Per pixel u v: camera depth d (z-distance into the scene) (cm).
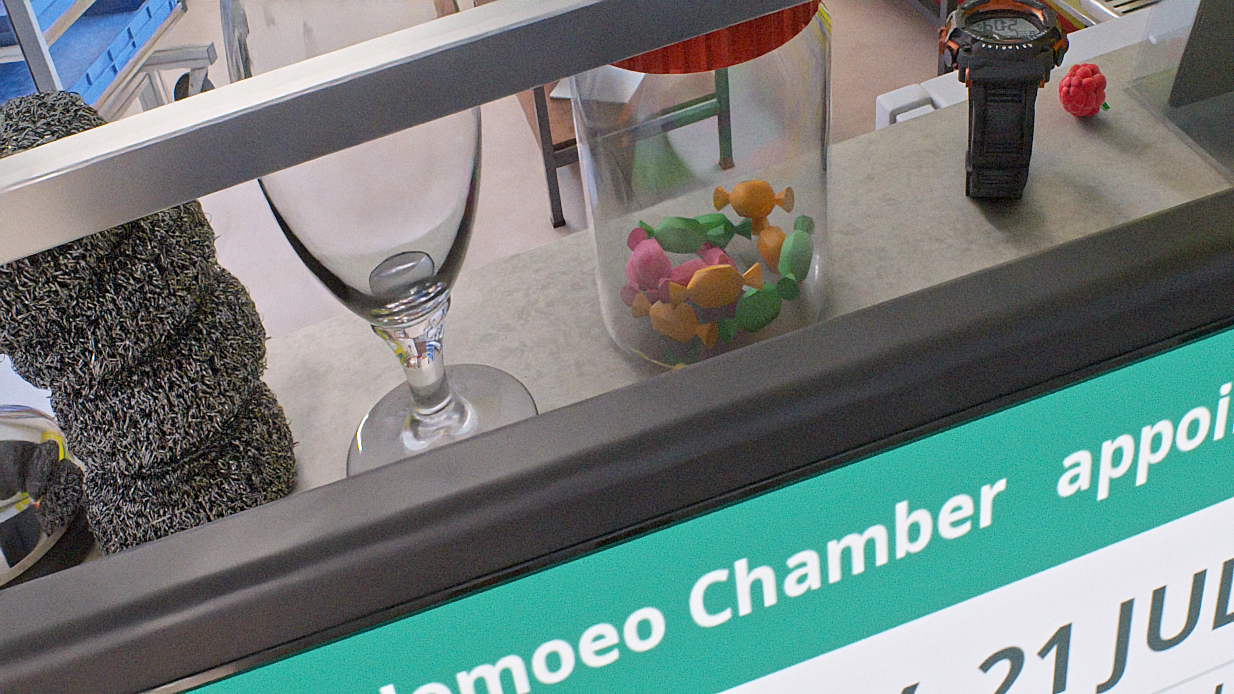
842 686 21.2
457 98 27.6
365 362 47.5
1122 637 22.8
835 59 278.1
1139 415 20.2
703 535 18.8
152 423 37.8
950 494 19.8
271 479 40.8
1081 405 19.7
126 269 35.8
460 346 47.3
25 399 184.8
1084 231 46.9
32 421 41.2
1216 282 19.5
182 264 37.5
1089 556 21.5
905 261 47.1
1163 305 19.4
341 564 17.4
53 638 16.9
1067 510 20.8
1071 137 52.0
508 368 45.8
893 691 21.7
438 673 18.6
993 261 46.3
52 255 33.0
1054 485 20.4
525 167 262.0
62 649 16.9
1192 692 24.3
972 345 18.8
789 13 36.9
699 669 20.1
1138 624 22.8
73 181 25.4
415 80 27.0
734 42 36.3
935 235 48.1
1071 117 53.3
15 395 186.1
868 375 18.6
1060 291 19.2
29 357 36.0
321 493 18.4
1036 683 22.7
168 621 17.1
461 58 27.1
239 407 40.0
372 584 17.7
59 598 17.5
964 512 20.1
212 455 39.6
